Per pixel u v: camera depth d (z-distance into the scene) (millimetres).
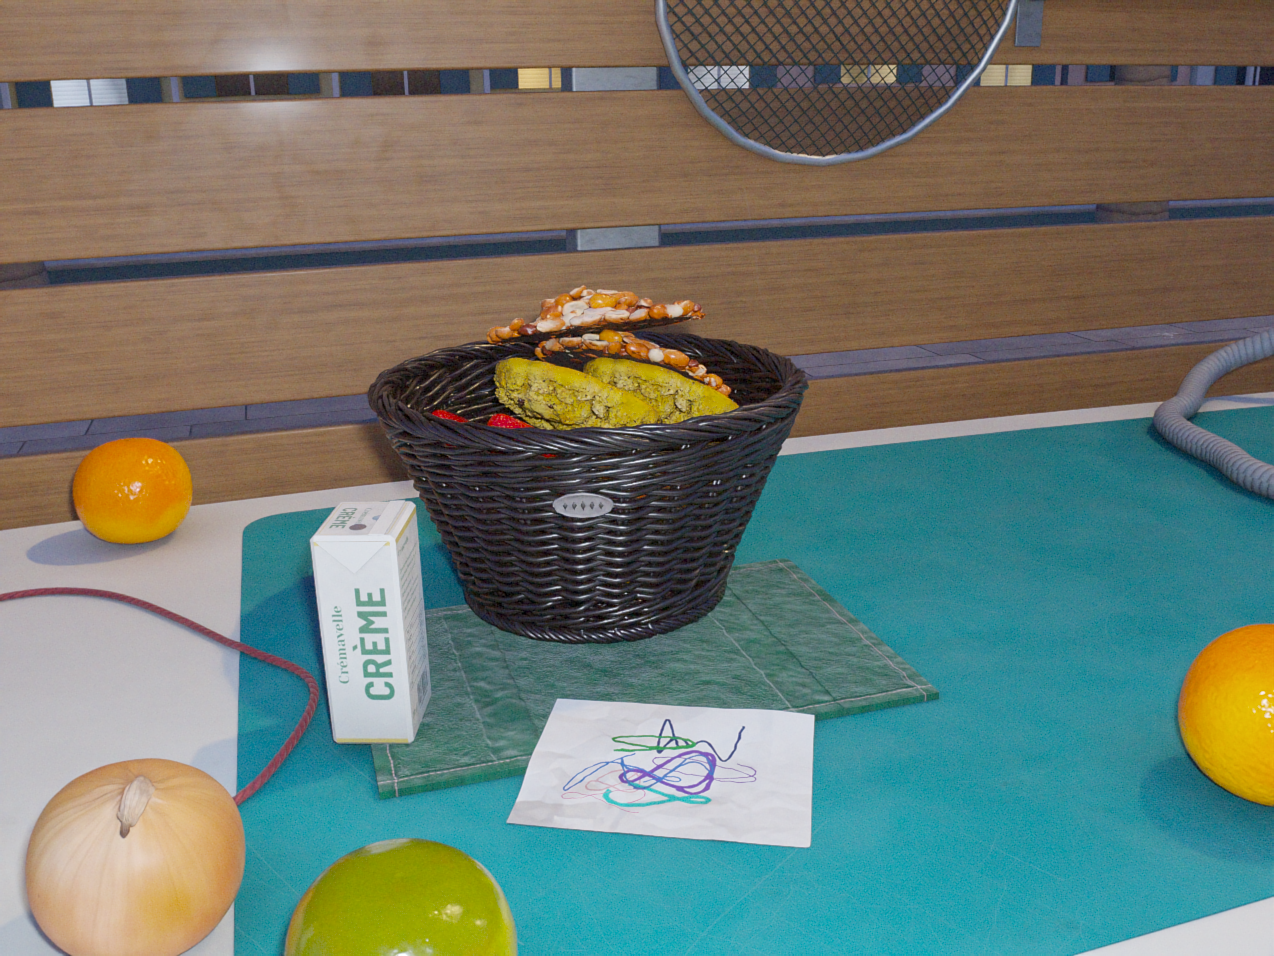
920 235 1109
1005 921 426
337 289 963
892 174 1082
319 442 997
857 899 440
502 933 355
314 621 682
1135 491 872
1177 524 805
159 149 891
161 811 399
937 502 857
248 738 558
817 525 817
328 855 471
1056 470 922
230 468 981
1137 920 424
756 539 794
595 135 989
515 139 970
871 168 1074
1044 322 1180
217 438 971
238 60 889
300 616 689
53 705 593
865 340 1125
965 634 651
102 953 388
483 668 615
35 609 706
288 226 937
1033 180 1128
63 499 947
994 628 657
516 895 446
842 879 451
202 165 904
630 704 574
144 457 782
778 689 588
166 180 900
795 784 513
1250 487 859
